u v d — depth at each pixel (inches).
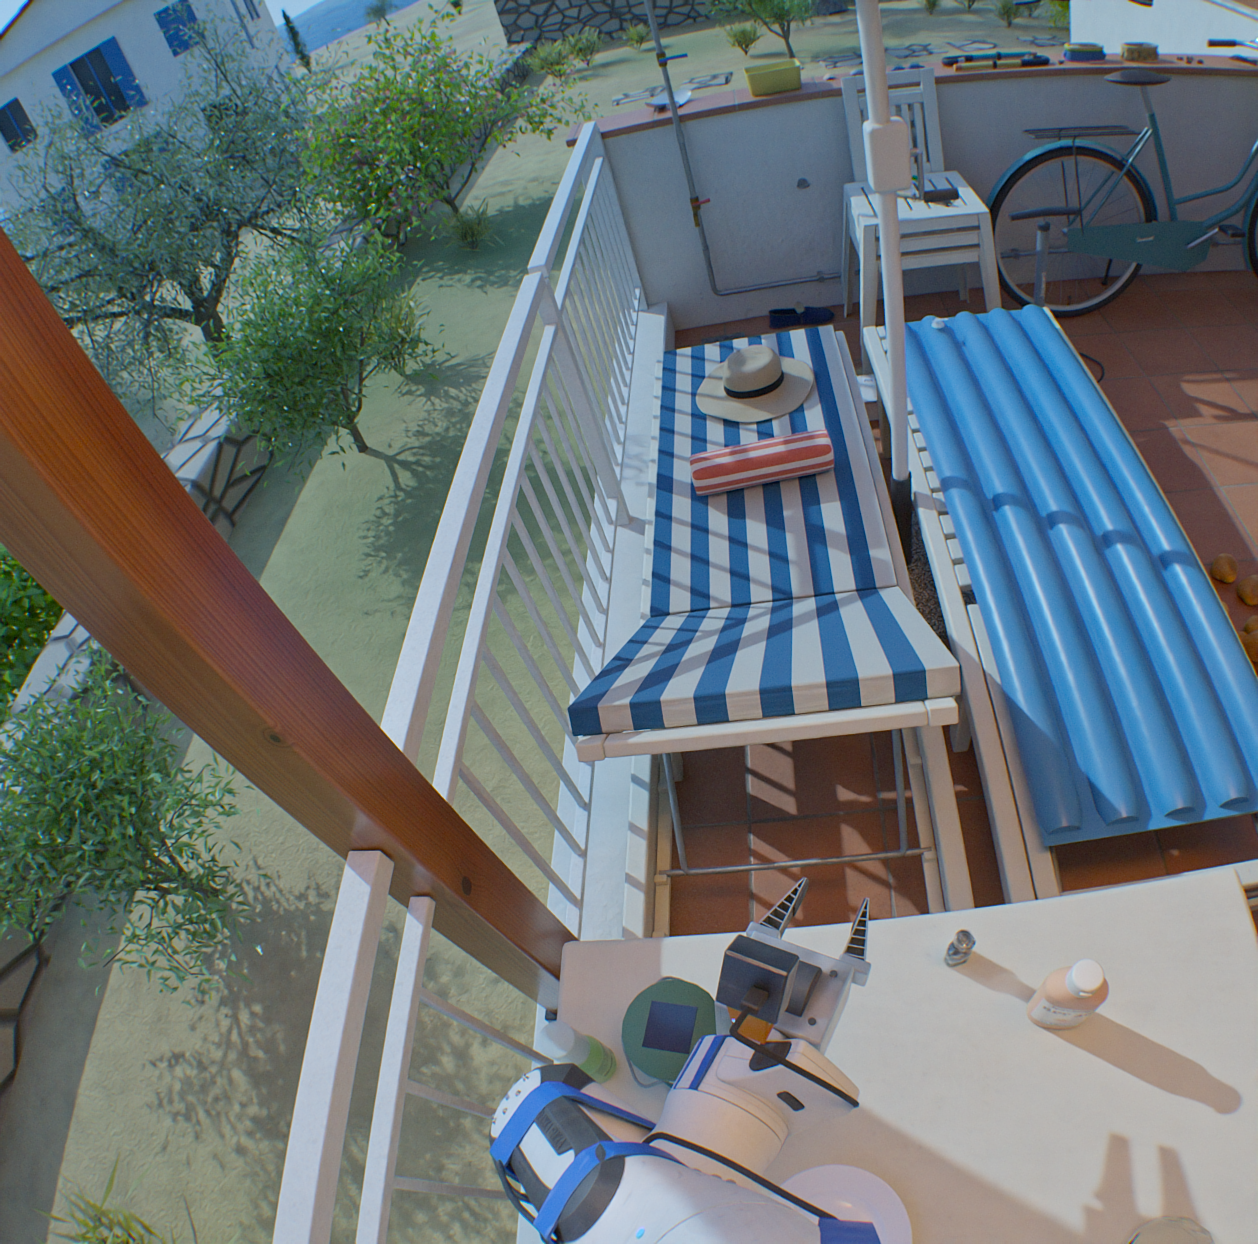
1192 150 94.88
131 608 20.94
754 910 65.59
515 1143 18.65
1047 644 57.43
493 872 41.32
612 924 61.52
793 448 73.15
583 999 36.09
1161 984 29.88
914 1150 28.58
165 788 54.44
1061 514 63.89
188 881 60.81
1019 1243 25.09
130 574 19.90
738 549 72.22
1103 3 163.95
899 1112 29.73
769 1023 18.88
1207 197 100.23
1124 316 106.09
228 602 23.94
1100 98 91.59
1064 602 58.37
